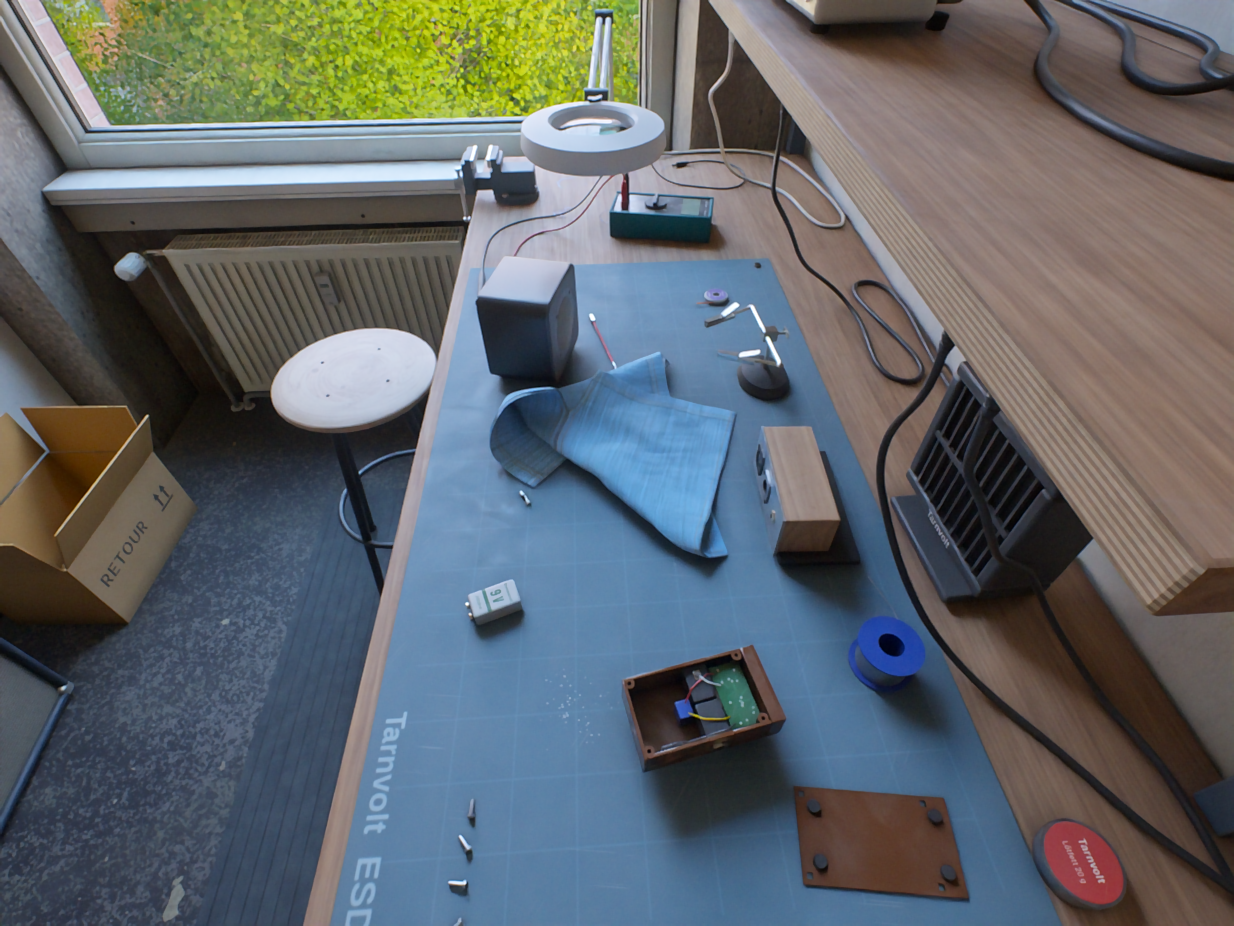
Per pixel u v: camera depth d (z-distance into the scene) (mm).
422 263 1755
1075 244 258
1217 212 278
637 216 1066
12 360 1657
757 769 491
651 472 688
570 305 798
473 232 1114
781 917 425
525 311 725
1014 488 502
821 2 462
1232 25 465
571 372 835
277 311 1836
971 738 507
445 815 469
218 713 1421
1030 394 207
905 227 284
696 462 715
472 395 802
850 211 1160
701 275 1007
